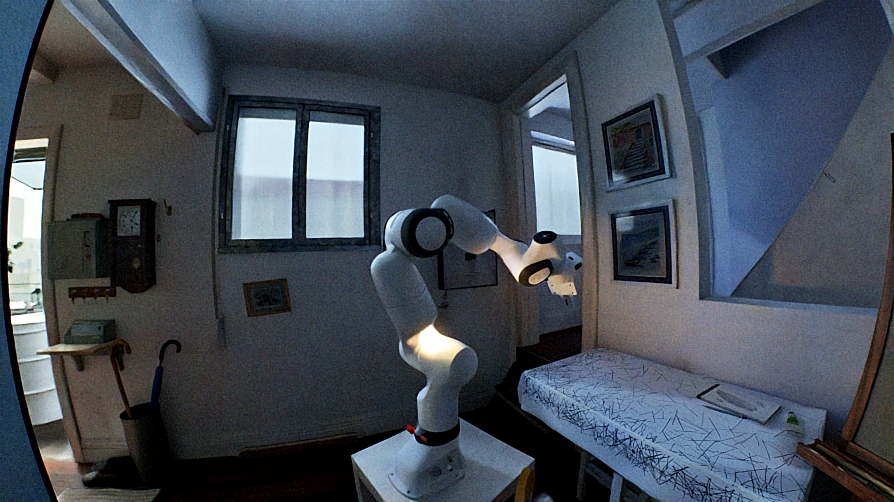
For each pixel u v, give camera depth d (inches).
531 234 80.60
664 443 21.21
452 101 79.19
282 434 58.31
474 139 82.11
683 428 22.78
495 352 84.47
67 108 37.51
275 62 57.31
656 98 38.77
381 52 59.42
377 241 69.68
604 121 49.46
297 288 62.04
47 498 11.24
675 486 18.64
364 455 27.18
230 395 54.54
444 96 78.12
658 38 37.07
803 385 22.05
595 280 54.35
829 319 20.21
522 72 68.98
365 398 68.04
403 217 21.53
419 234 19.94
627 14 41.32
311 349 63.00
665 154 39.00
